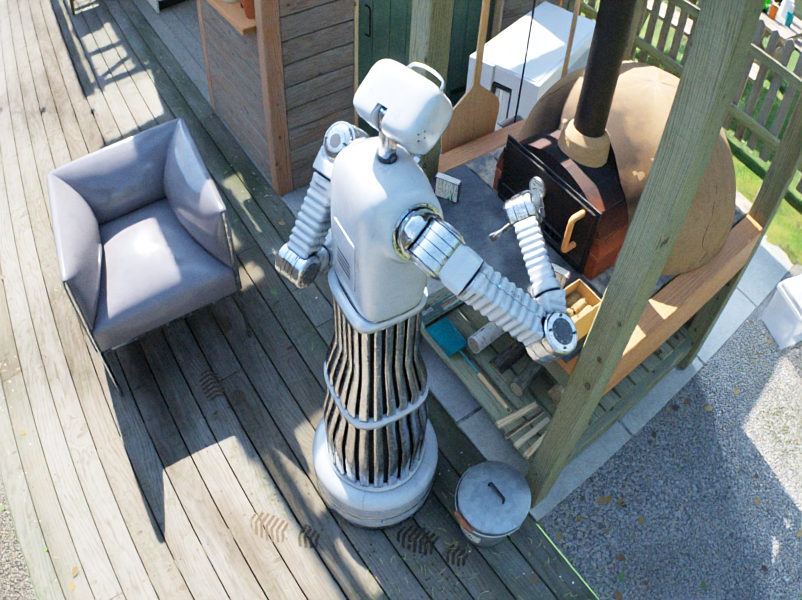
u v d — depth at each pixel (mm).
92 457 2309
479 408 2582
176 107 3847
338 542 2192
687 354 2662
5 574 1926
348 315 1513
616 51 1491
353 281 1436
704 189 1744
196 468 2477
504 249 1887
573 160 1740
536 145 1794
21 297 2800
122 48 4398
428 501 2315
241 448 2405
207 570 2076
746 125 3766
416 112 1162
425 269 1246
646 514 2290
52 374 2537
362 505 2062
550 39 3031
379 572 2128
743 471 2404
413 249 1253
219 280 2406
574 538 2230
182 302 2361
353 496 2067
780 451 2462
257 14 2577
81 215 2245
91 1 5062
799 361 2791
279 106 2936
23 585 1915
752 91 3635
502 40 2977
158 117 3776
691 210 1749
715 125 1060
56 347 2630
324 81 3011
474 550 2196
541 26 3122
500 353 2473
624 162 1743
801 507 2278
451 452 2449
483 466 2135
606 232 1727
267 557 2133
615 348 1542
